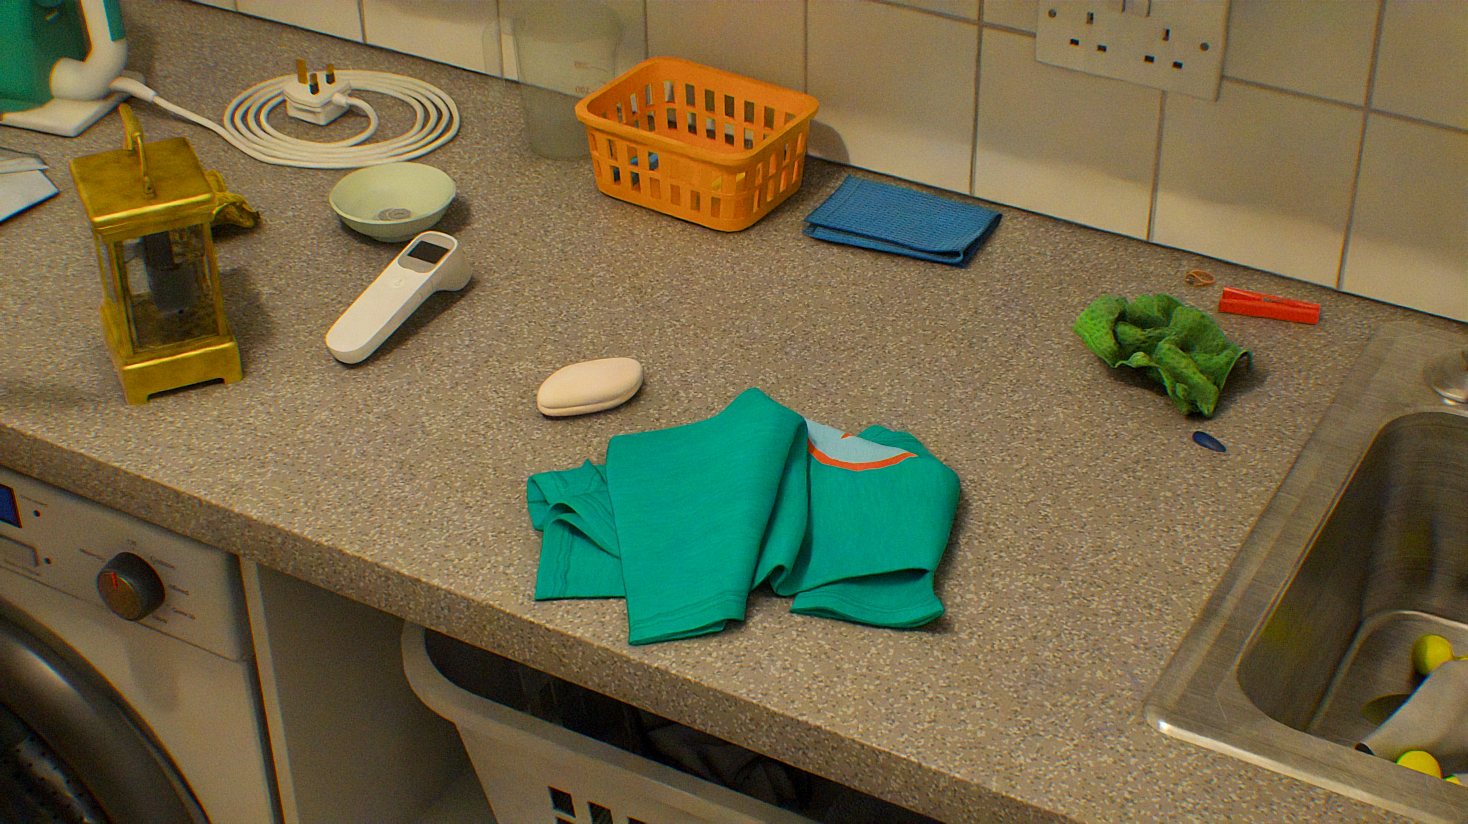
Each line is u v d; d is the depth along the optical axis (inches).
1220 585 56.81
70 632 70.69
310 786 69.42
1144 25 66.75
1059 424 62.91
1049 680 54.16
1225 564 57.72
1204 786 51.13
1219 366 63.56
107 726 70.69
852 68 73.12
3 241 71.89
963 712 53.27
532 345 66.51
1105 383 64.55
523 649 56.96
